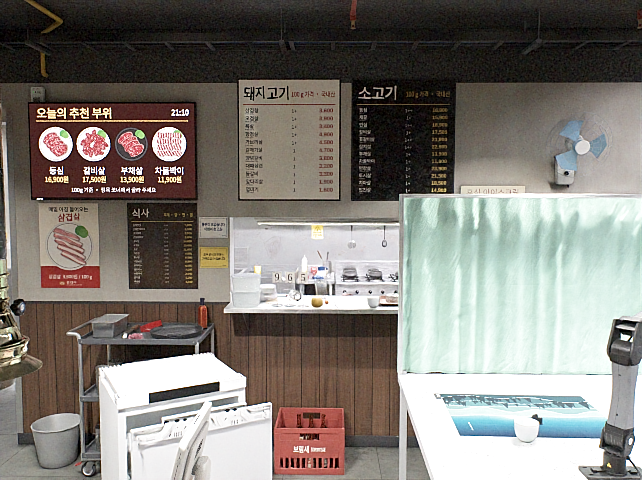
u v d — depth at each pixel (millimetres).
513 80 3623
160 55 3647
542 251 2650
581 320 2676
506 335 2680
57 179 3652
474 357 2702
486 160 3661
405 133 3654
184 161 3632
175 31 3635
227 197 3704
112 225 3729
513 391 2441
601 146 3417
